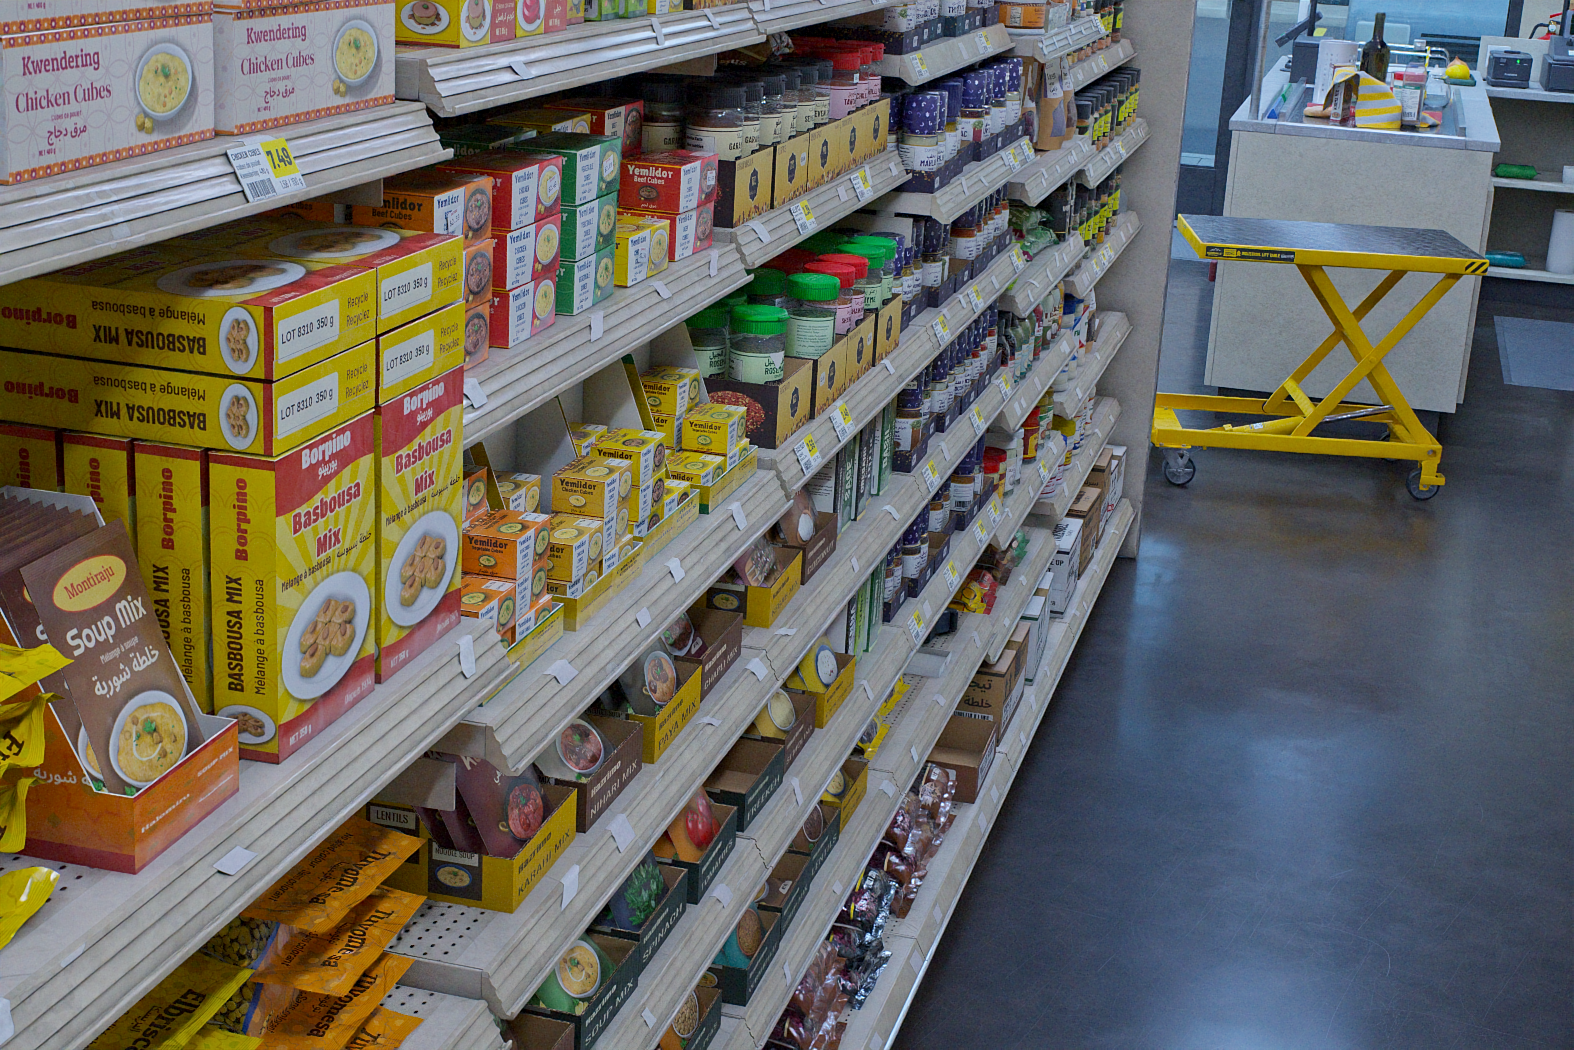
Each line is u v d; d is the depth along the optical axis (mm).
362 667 1267
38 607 1031
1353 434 6295
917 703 3092
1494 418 6582
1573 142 8601
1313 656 4489
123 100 1041
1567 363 7375
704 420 1976
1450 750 4042
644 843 1763
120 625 1082
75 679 1042
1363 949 3272
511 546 1518
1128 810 3708
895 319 2531
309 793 1174
